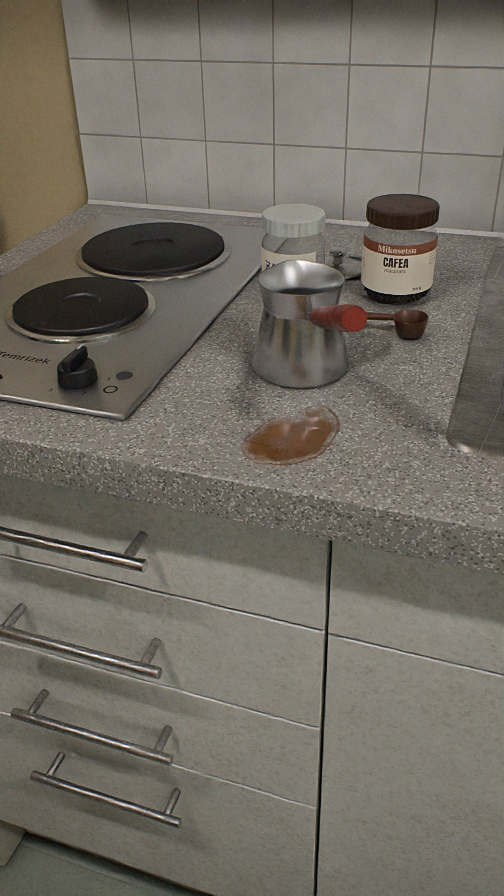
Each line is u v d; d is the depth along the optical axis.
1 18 1.097
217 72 1.031
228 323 0.825
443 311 0.835
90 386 0.708
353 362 0.745
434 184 1.016
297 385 0.702
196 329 0.801
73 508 0.730
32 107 1.155
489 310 0.825
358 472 0.597
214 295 0.873
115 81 1.083
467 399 0.675
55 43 1.091
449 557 0.563
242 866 0.995
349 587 0.667
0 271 0.969
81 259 0.964
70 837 1.117
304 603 0.696
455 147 0.983
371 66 0.965
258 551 0.680
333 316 0.549
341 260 0.945
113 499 0.705
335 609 0.687
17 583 0.825
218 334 0.804
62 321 0.800
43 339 0.783
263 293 0.684
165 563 0.729
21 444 0.648
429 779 0.773
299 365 0.694
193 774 0.914
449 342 0.774
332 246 1.010
